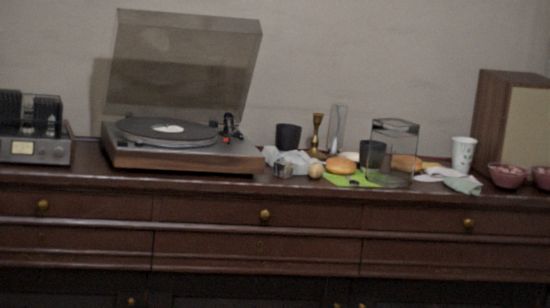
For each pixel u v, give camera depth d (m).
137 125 3.791
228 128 3.792
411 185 3.858
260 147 4.124
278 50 4.110
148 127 3.781
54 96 3.977
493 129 4.030
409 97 4.254
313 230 3.767
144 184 3.591
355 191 3.745
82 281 3.705
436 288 3.979
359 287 3.916
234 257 3.732
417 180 3.931
